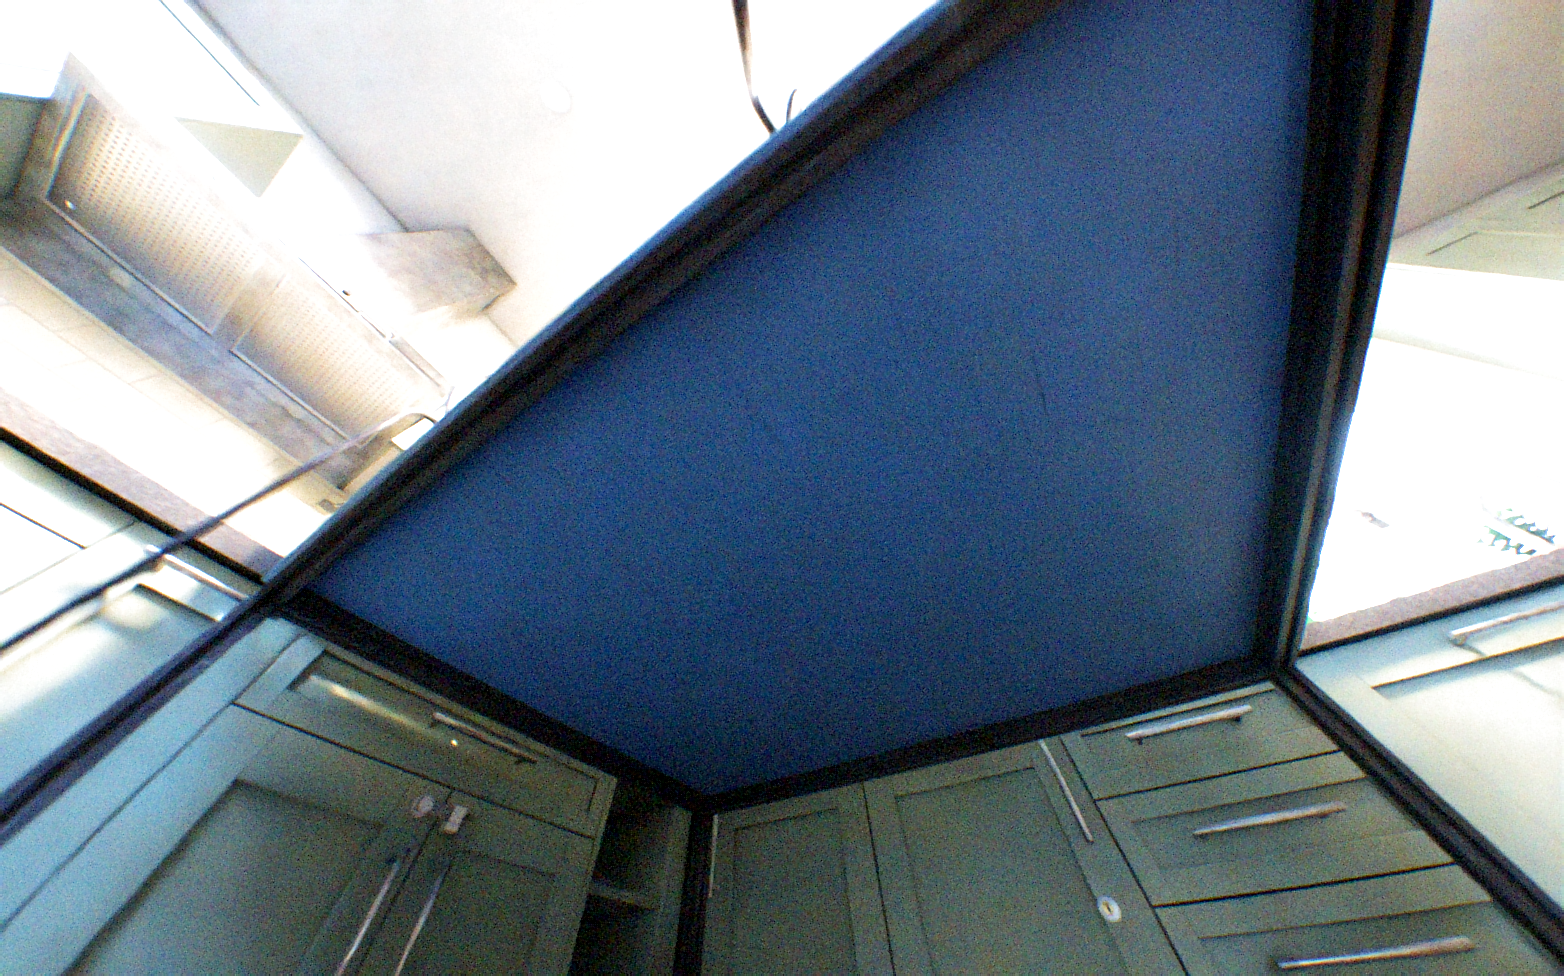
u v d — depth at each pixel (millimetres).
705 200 301
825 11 1476
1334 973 496
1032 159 286
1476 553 1141
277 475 1093
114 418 876
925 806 861
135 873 411
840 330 356
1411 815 482
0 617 405
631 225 1870
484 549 509
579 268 1971
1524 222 1286
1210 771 677
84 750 363
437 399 1157
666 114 1644
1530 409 1243
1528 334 1214
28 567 433
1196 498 464
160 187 859
